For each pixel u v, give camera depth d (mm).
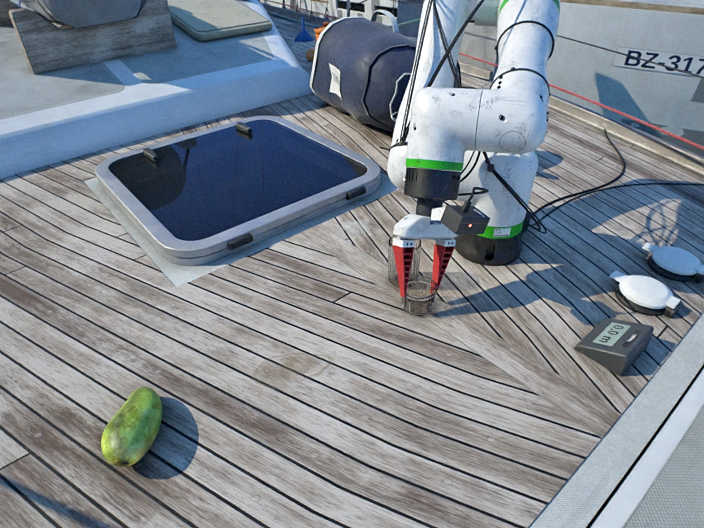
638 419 712
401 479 646
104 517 610
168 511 616
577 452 670
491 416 724
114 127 1674
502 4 966
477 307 929
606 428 699
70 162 1574
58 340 882
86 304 966
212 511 615
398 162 985
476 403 745
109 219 1250
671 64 4130
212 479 652
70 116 1606
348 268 1044
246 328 897
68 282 1029
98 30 1850
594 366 798
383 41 1506
